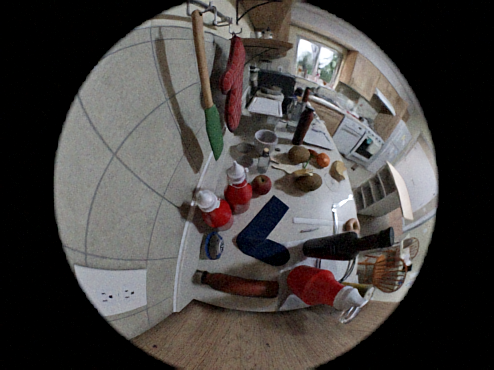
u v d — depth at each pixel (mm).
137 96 52
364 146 1272
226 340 68
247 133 511
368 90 539
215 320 135
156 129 102
